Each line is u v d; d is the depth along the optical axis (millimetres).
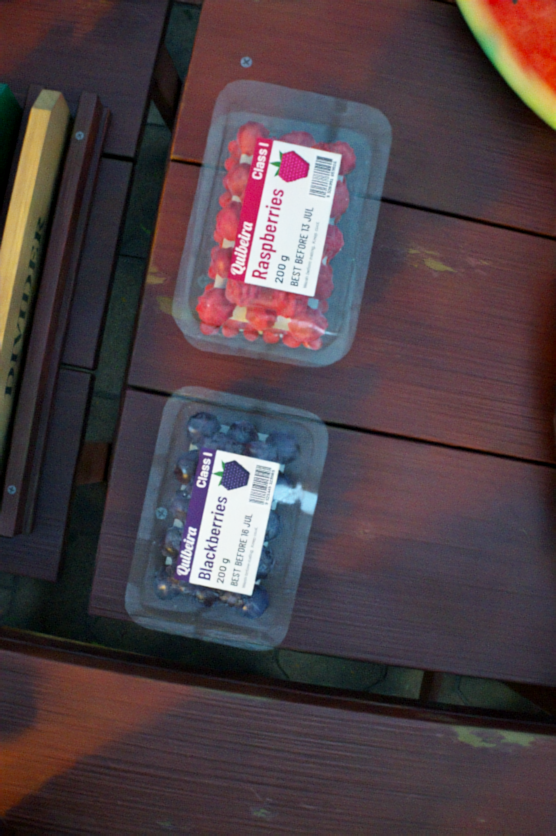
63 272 606
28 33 632
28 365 594
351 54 608
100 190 636
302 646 607
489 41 586
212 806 544
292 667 1452
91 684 539
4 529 594
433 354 612
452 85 613
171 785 542
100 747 539
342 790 549
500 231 615
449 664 614
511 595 617
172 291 600
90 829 539
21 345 603
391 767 551
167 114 1213
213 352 602
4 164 600
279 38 604
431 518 613
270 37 604
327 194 499
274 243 497
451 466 614
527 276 617
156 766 541
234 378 604
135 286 1432
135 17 637
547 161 617
